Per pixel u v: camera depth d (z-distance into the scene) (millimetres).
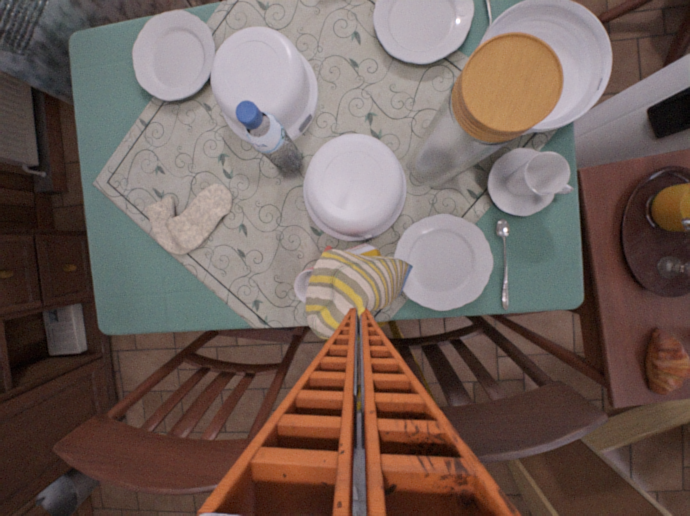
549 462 973
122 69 531
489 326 600
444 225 470
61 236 1138
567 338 1177
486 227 478
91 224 552
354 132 492
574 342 1177
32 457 966
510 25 397
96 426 460
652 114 662
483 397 1222
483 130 236
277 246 515
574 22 384
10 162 1184
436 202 484
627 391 511
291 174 506
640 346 505
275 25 498
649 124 689
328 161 414
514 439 348
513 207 457
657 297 499
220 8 506
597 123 841
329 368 85
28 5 538
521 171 404
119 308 553
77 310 1253
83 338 1267
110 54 533
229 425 1346
